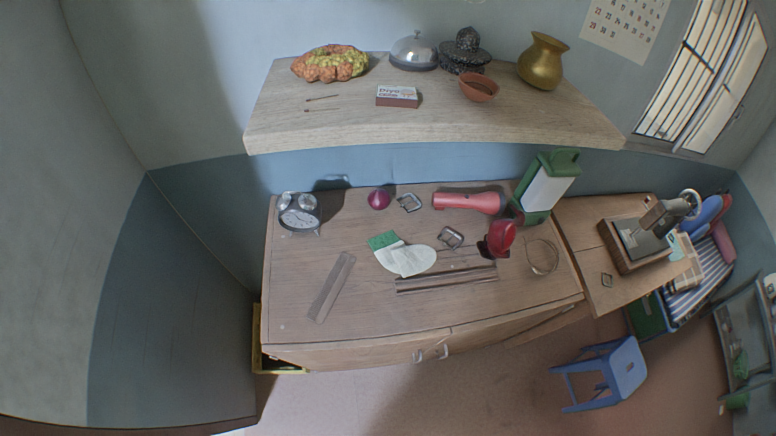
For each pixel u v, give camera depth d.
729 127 0.541
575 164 0.522
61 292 0.268
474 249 0.644
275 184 0.710
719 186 1.113
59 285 0.266
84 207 0.353
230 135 0.554
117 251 0.451
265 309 0.547
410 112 0.319
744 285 0.792
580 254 0.759
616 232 0.751
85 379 0.266
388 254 0.627
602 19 0.346
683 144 0.687
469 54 0.364
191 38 0.351
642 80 0.461
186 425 0.539
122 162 0.476
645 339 1.072
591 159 0.748
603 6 0.319
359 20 0.390
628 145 0.704
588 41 0.401
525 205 0.629
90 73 0.315
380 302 0.567
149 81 0.390
